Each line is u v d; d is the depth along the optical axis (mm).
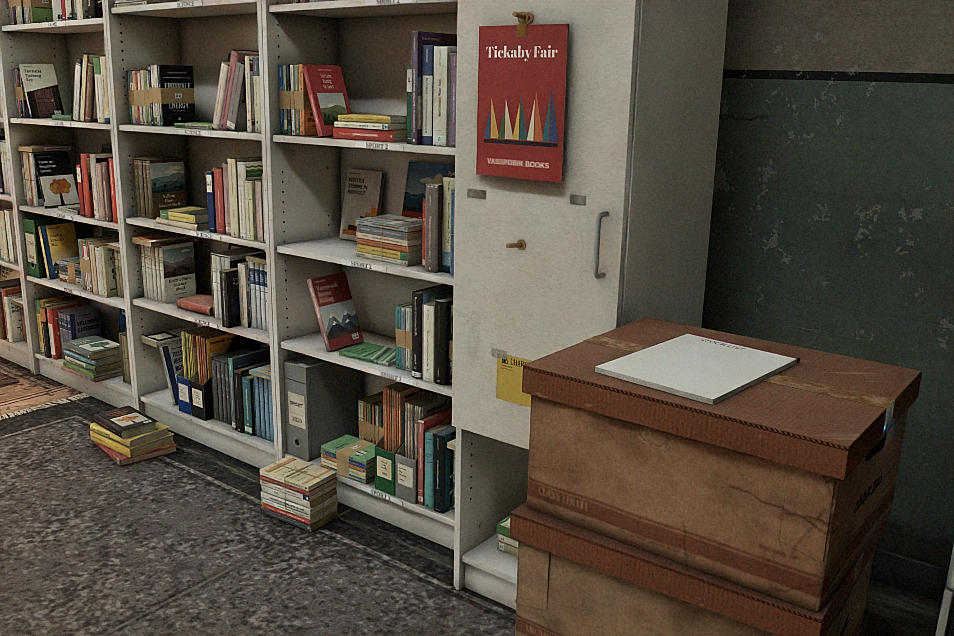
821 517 1168
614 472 1370
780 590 1228
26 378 3615
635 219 1701
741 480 1236
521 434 1918
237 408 2843
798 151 2164
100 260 3190
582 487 1414
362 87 2571
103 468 2793
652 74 1655
